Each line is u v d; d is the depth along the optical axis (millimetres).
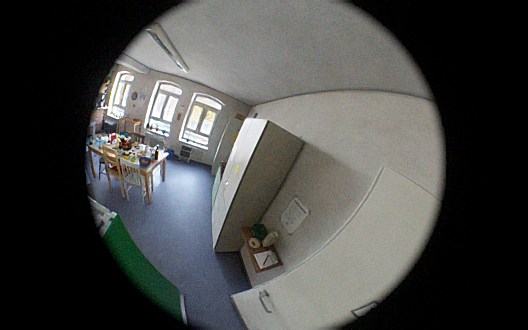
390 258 95
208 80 1951
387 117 370
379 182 212
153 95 1885
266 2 166
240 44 615
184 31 370
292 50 539
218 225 1166
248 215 1089
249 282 915
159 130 2544
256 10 232
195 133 3205
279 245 839
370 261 141
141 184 952
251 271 995
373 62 254
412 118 215
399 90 249
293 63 696
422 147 170
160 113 2333
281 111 1543
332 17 151
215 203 1657
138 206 935
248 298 440
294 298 246
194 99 2722
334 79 633
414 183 112
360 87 518
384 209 177
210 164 3663
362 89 520
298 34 364
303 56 559
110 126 1051
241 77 1388
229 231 1096
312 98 1025
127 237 56
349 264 188
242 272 1068
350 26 147
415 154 210
